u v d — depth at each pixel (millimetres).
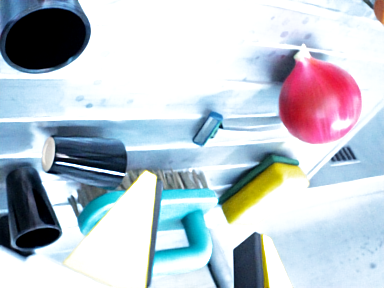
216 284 650
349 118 378
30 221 346
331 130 379
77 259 70
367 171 837
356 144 870
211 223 657
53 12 230
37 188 368
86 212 418
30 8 184
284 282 98
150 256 82
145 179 93
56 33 226
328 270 733
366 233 834
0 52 197
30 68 214
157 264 421
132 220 83
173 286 592
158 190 94
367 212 874
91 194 424
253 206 566
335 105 372
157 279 588
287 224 754
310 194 750
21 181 367
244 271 100
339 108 373
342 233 803
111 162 366
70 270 65
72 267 68
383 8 324
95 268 71
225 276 623
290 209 773
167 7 305
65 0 192
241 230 702
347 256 773
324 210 818
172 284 593
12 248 409
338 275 736
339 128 379
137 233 82
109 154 366
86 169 357
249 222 606
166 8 305
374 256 806
